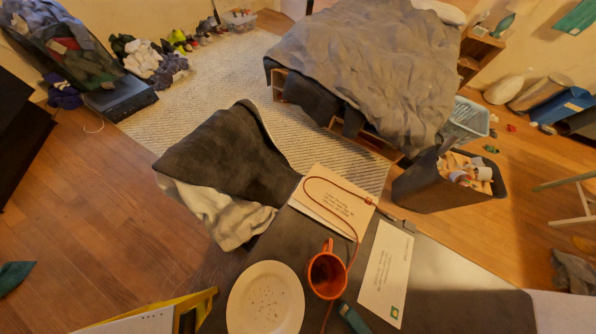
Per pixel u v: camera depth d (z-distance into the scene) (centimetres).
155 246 102.2
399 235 46.9
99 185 117.1
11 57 129.4
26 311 82.9
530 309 41.2
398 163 154.2
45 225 101.9
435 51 142.9
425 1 175.5
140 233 104.9
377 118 118.7
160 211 112.5
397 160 146.1
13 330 79.4
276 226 45.0
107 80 149.0
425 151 136.5
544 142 191.4
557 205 148.5
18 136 111.2
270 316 35.3
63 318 83.0
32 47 116.3
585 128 181.0
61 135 133.6
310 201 47.5
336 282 35.9
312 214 46.3
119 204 112.2
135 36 182.3
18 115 112.8
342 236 45.4
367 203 49.0
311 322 35.8
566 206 149.0
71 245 98.2
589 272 109.3
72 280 90.5
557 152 184.8
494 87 213.2
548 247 127.8
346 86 119.8
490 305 40.8
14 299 84.6
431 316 38.5
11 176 105.3
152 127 146.1
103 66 142.9
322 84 125.9
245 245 68.3
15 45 128.4
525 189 154.0
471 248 121.4
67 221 104.2
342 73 120.5
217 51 217.8
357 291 39.5
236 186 63.1
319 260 41.4
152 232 105.8
